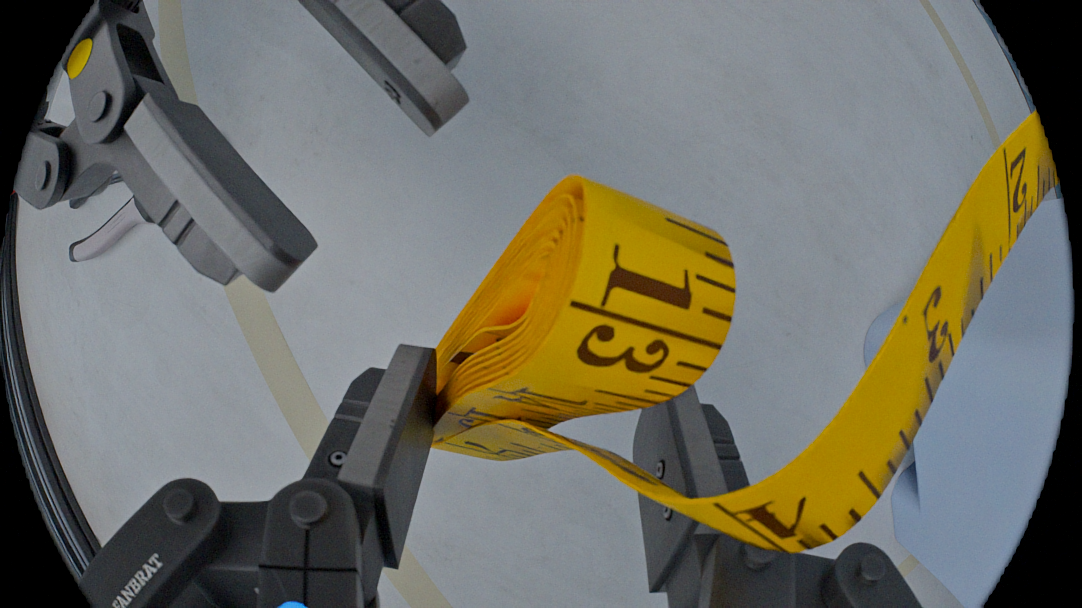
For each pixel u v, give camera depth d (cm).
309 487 5.8
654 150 26.2
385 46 5.8
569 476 26.9
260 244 6.0
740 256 26.7
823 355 27.1
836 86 26.4
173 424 26.0
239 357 26.0
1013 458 12.5
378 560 6.5
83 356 25.5
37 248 24.7
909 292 27.2
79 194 5.7
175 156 5.3
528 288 6.9
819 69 26.3
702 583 5.6
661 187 26.3
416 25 6.2
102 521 26.0
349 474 6.2
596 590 27.3
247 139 25.4
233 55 25.1
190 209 5.6
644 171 26.3
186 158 5.4
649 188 26.3
